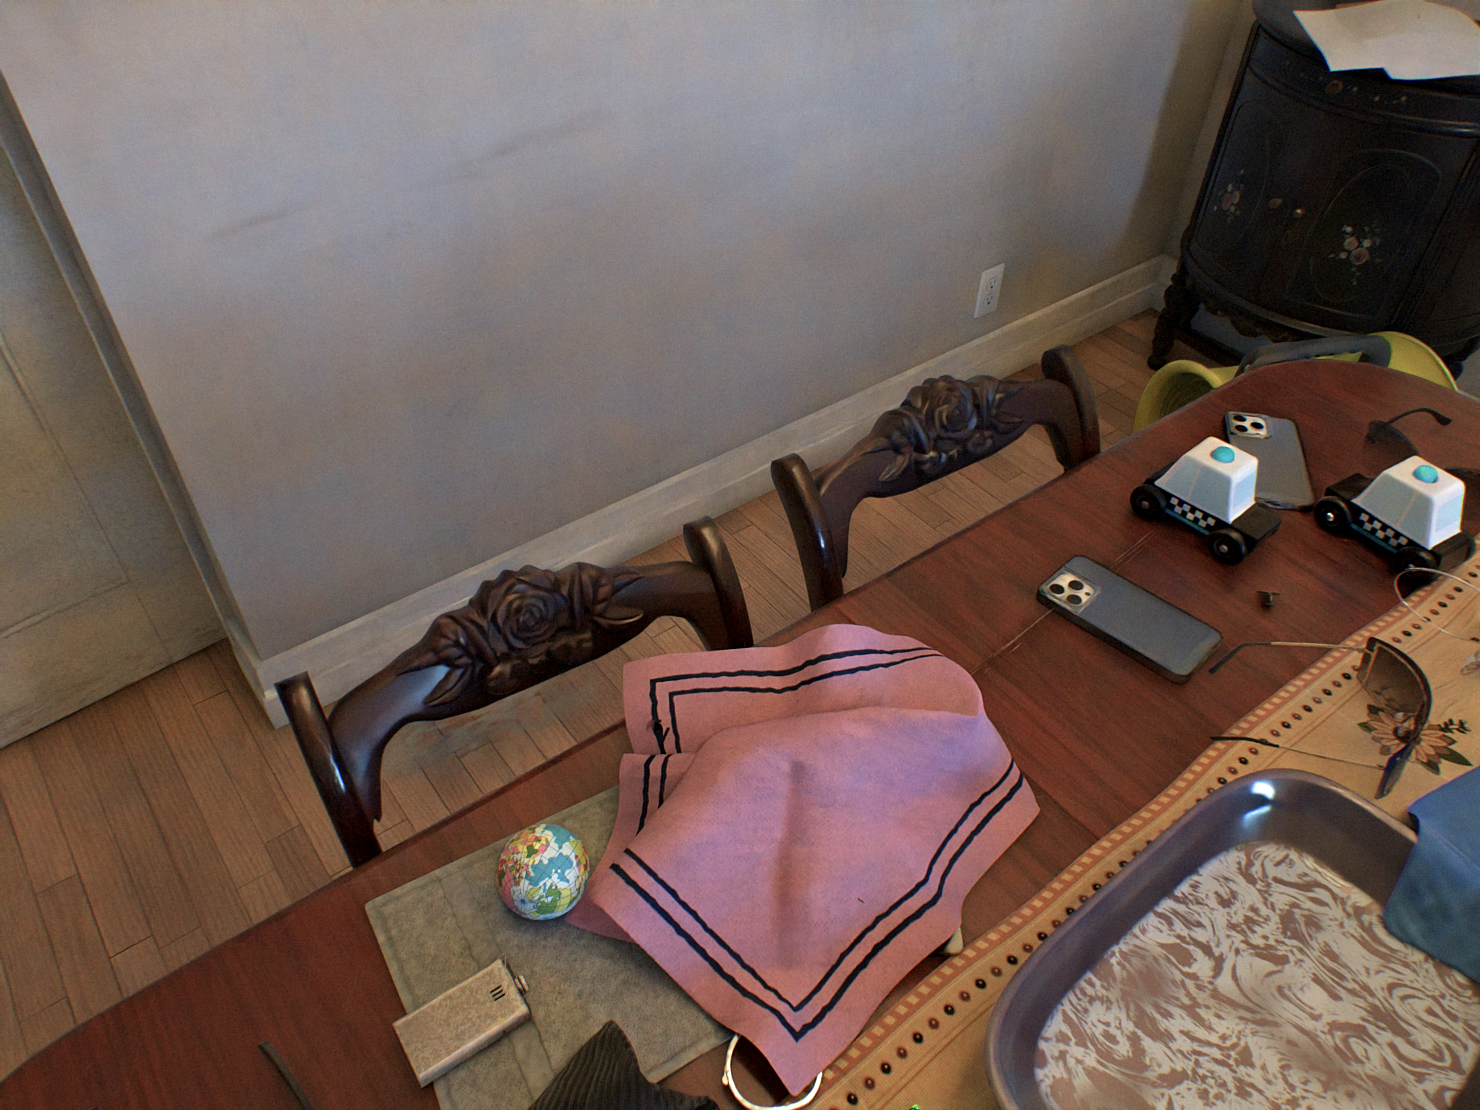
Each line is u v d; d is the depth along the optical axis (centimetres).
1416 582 102.5
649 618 94.7
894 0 182.3
